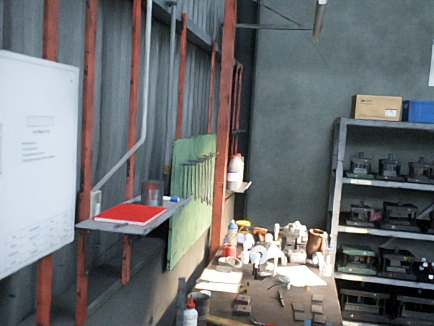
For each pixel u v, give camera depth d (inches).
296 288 98.05
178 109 85.88
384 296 149.95
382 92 167.09
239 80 163.45
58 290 58.92
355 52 167.55
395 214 169.99
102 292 59.32
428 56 163.26
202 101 128.14
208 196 108.87
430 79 163.62
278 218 177.95
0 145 34.06
